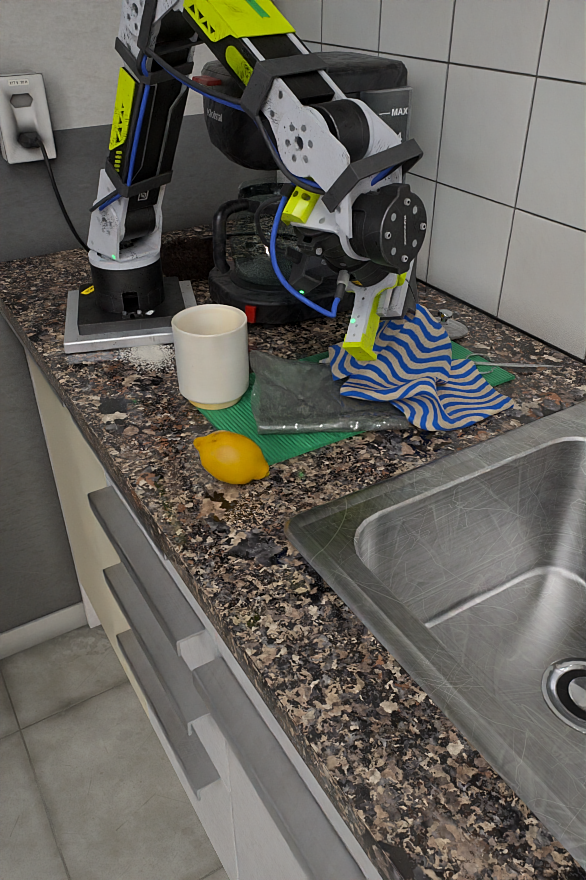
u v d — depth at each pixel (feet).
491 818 1.416
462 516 2.396
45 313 3.429
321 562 1.995
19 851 4.190
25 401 4.491
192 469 2.382
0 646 5.273
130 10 2.340
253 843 2.892
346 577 1.950
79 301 3.291
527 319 3.168
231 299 3.279
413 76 3.331
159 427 2.595
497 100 2.963
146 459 2.432
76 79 3.779
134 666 3.550
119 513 3.089
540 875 1.328
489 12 2.872
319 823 1.996
